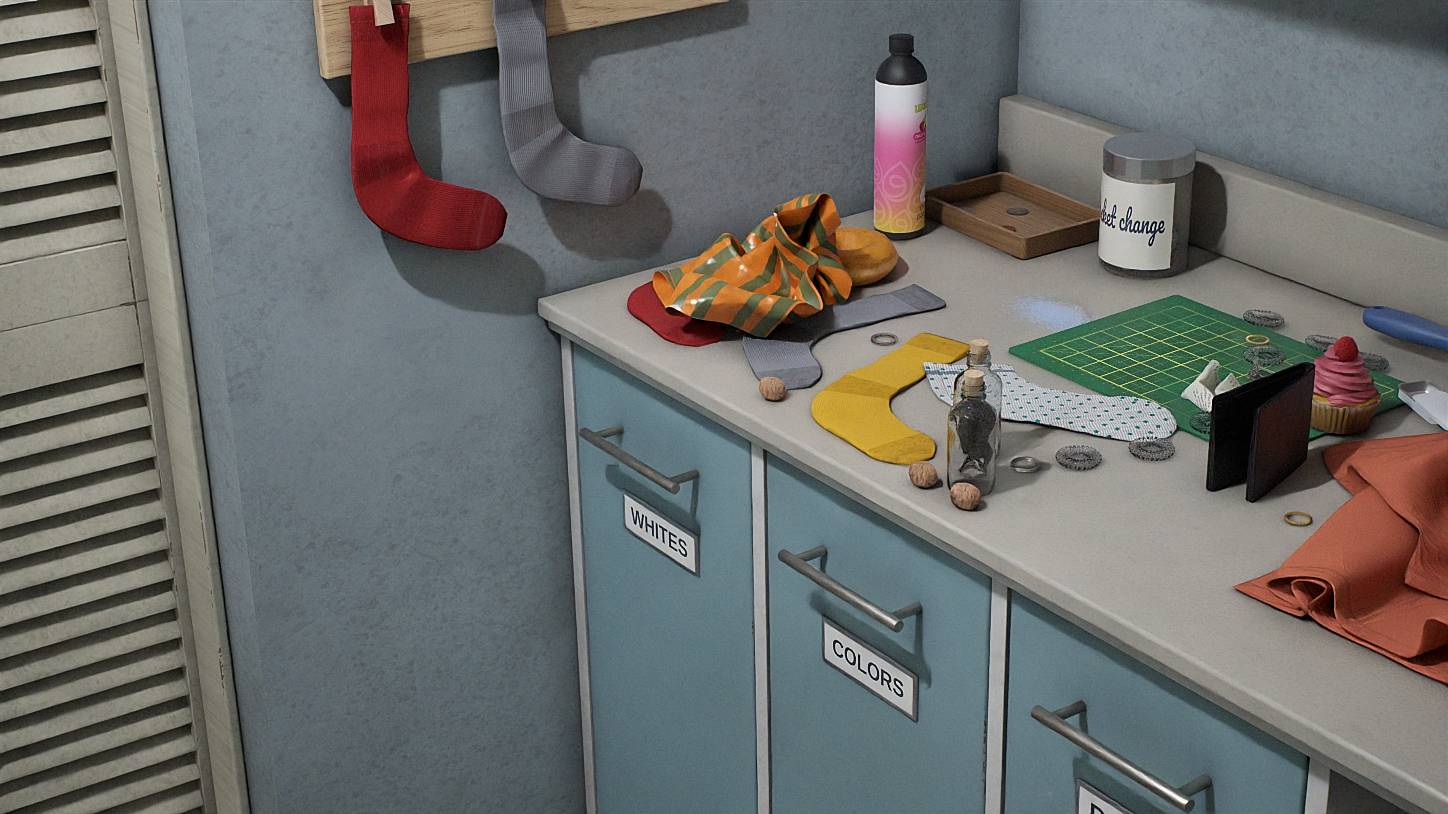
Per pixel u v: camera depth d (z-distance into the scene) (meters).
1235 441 1.796
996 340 2.095
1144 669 1.649
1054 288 2.213
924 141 2.316
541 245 2.207
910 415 1.946
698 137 2.277
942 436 1.905
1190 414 1.927
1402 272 2.099
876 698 1.950
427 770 2.336
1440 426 1.903
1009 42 2.487
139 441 2.196
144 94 1.995
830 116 2.370
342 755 2.265
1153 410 1.923
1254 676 1.542
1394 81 2.090
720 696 2.173
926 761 1.912
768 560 2.045
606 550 2.288
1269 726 1.535
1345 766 1.471
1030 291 2.207
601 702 2.384
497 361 2.221
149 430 2.202
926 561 1.837
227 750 2.280
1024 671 1.767
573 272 2.240
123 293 2.124
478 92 2.109
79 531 2.188
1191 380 1.993
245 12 1.947
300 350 2.086
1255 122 2.242
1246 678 1.540
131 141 2.053
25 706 2.219
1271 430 1.772
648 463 2.172
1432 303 2.079
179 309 2.079
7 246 2.058
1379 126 2.118
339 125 2.035
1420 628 1.583
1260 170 2.253
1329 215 2.153
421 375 2.174
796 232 2.142
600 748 2.414
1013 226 2.367
